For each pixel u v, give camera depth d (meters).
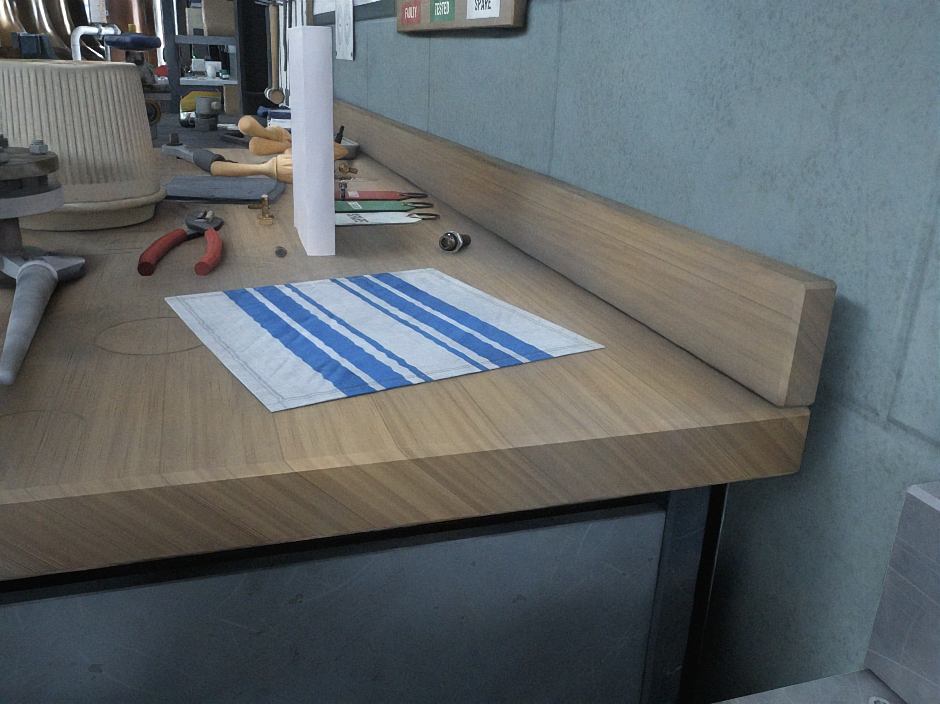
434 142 1.024
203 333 0.515
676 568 0.509
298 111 0.726
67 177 0.760
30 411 0.402
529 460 0.400
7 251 0.612
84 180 0.766
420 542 0.451
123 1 12.239
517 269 0.708
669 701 0.547
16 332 0.448
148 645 0.418
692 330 0.510
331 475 0.370
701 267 0.496
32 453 0.362
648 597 0.512
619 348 0.524
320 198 0.709
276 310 0.566
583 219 0.643
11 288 0.597
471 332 0.537
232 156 1.352
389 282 0.646
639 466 0.422
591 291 0.638
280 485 0.364
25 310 0.482
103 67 0.759
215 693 0.439
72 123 0.751
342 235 0.810
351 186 1.103
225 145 1.496
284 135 1.203
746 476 0.446
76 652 0.407
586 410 0.429
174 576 0.414
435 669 0.480
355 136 1.511
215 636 0.428
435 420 0.411
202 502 0.355
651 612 0.517
